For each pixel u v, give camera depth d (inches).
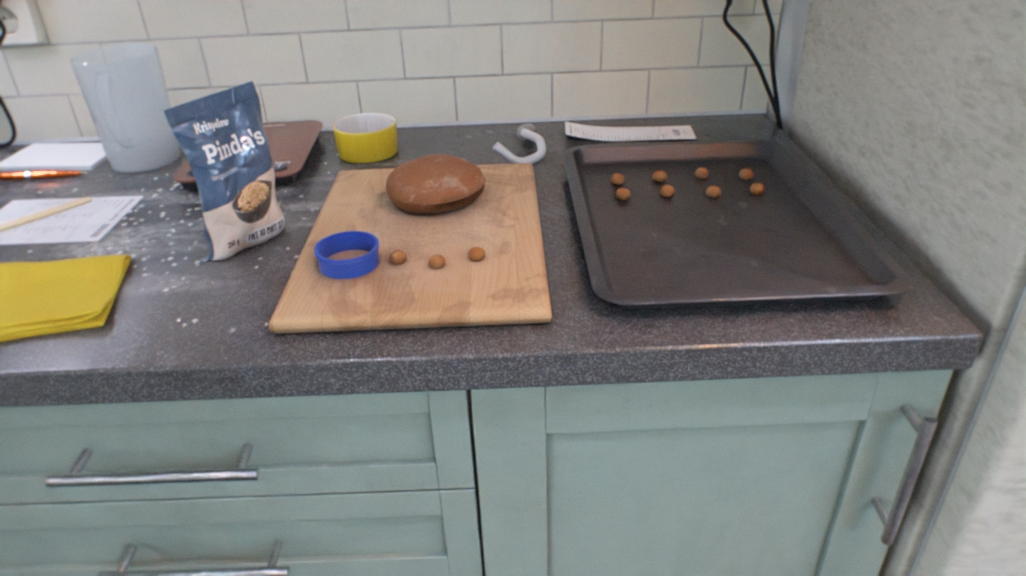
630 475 29.76
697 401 27.34
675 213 33.54
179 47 42.63
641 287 28.18
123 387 25.43
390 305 26.58
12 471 28.98
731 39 43.06
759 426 28.49
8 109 44.32
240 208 30.62
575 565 32.69
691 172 37.52
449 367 25.25
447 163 33.88
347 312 26.29
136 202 36.97
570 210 34.42
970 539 28.37
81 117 44.70
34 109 44.36
